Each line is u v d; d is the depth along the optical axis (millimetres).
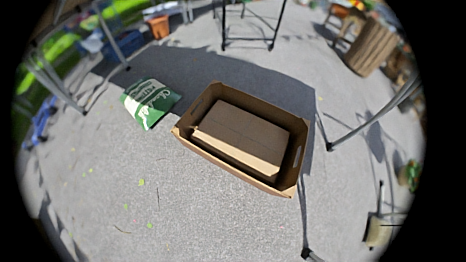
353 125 611
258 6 2301
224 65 884
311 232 357
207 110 657
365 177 433
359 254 213
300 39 1246
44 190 357
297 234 363
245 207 440
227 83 781
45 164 461
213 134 521
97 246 295
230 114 570
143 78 698
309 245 327
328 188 444
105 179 479
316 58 1013
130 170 511
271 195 458
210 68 867
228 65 883
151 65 930
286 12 2195
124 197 445
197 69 865
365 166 465
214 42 1093
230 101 638
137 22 1929
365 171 451
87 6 330
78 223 331
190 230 396
